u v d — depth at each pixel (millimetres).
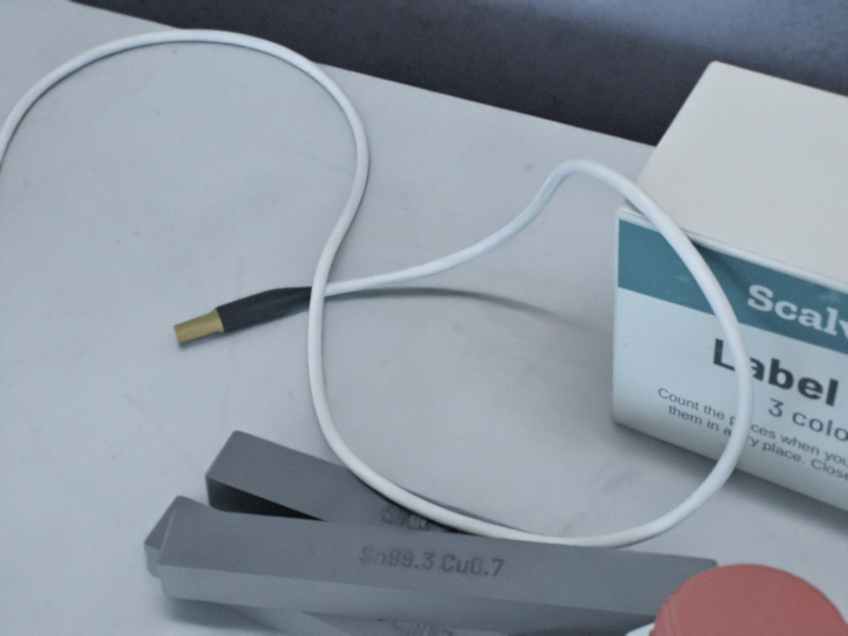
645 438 406
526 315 439
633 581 351
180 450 418
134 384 435
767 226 338
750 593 206
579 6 548
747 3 514
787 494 390
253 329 445
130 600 388
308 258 462
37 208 488
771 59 527
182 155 498
